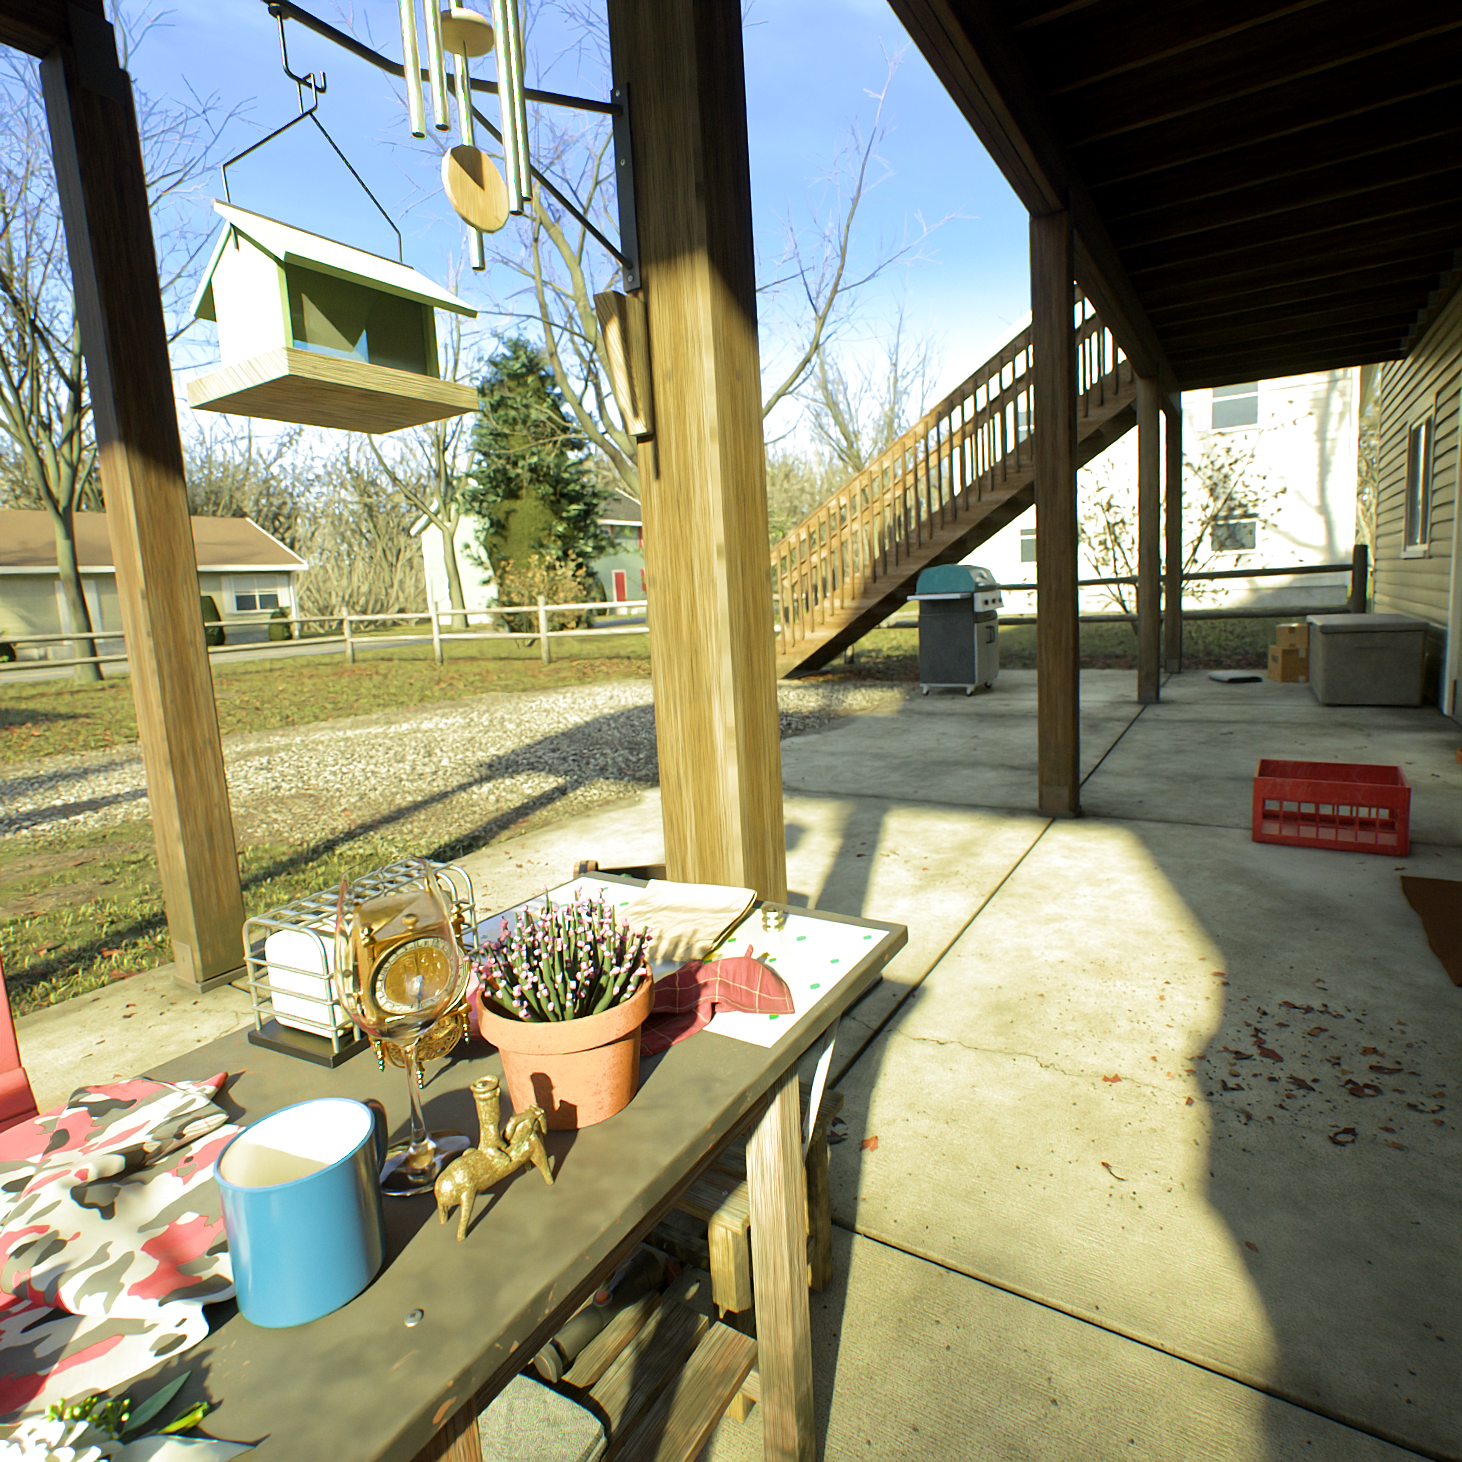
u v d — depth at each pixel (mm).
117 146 1983
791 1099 809
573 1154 605
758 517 1219
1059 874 2720
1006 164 2696
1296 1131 1414
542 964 633
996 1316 1092
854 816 3554
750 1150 813
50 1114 680
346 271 842
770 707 1259
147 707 2115
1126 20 2598
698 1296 1151
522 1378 840
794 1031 761
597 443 19180
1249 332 5862
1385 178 3542
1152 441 5807
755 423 1207
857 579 8345
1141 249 4402
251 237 847
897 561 8092
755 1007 798
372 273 889
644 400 1149
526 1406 809
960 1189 1328
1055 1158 1386
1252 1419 941
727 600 1153
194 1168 605
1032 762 4380
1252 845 2880
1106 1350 1034
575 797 4193
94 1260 504
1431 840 2818
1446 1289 1094
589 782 4536
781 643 8860
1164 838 3015
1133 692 6668
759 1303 835
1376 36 2597
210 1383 436
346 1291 476
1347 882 2496
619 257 1137
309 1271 463
